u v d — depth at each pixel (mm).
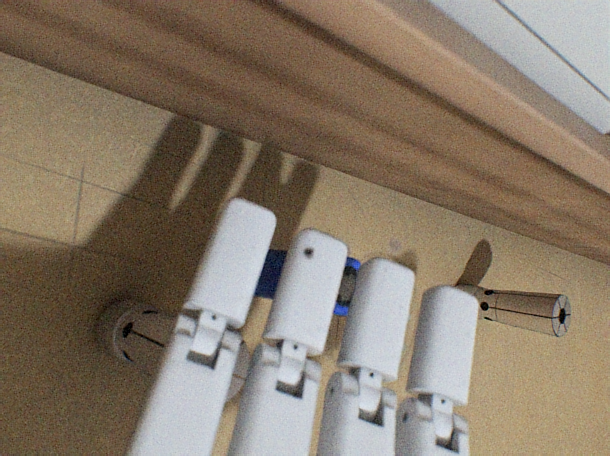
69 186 171
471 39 99
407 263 285
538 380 388
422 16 86
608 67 117
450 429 126
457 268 316
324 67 129
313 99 153
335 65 127
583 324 437
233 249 122
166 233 193
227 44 124
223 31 118
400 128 168
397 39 81
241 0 103
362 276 136
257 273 123
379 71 126
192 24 117
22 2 120
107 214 179
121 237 182
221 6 107
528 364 377
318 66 129
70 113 170
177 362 107
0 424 160
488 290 301
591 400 452
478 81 94
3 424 160
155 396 102
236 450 105
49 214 167
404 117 156
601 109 132
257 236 125
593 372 453
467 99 98
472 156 187
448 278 310
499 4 95
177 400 102
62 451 172
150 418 99
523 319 277
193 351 112
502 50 106
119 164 181
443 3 93
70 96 170
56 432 170
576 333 429
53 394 169
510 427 363
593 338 451
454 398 128
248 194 216
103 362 179
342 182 251
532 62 111
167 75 153
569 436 425
